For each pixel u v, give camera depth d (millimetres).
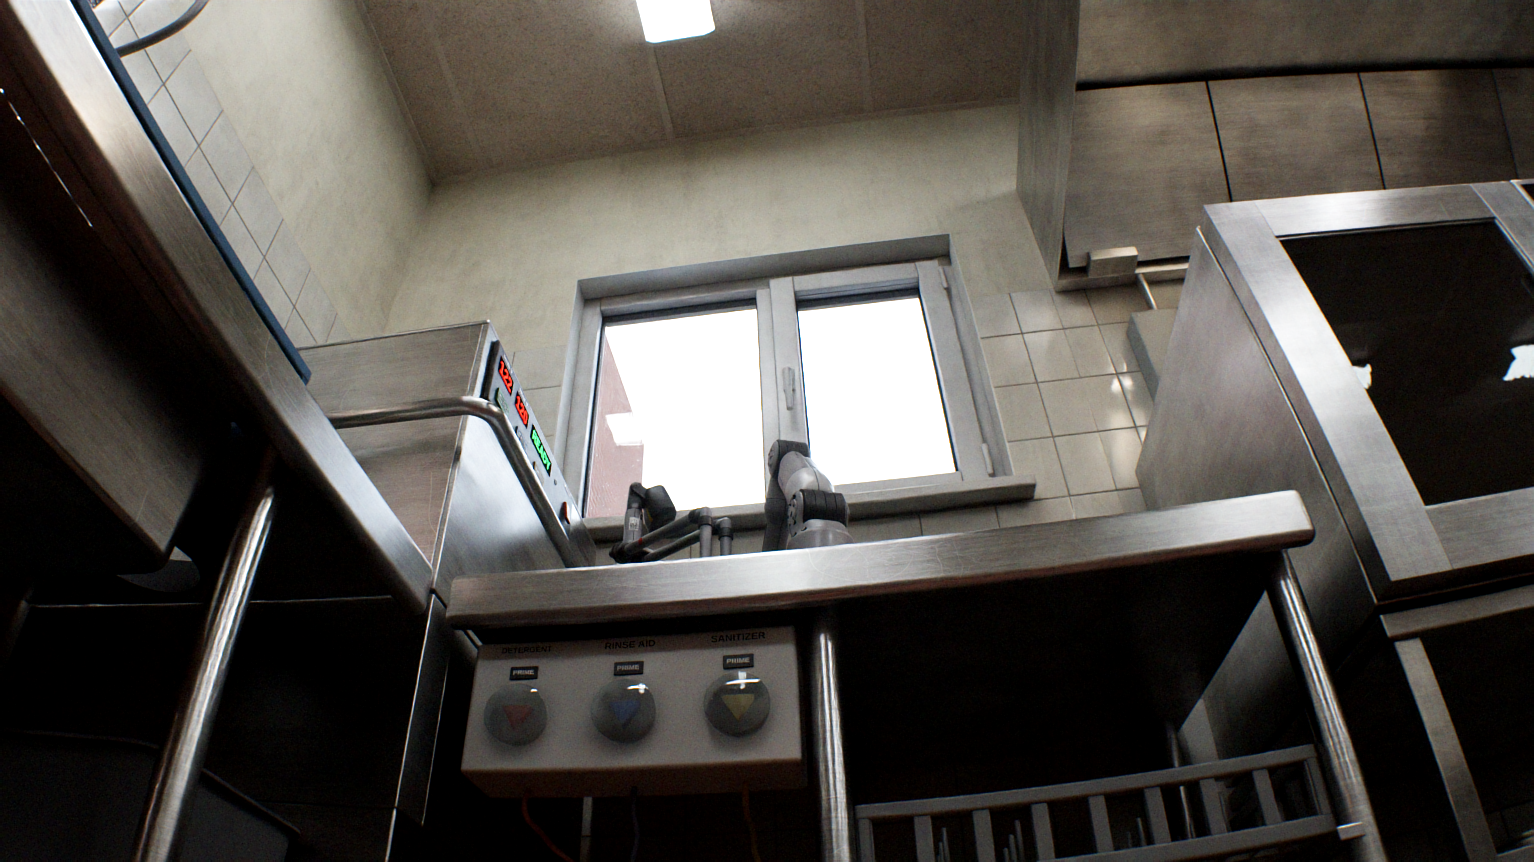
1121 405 1953
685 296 2558
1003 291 2244
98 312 706
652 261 2564
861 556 1049
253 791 974
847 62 2689
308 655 1086
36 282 639
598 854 1545
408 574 1054
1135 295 2152
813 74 2725
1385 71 2082
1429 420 1494
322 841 923
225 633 769
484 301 2592
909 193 2556
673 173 2822
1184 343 1465
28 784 723
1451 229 1207
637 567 1098
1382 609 914
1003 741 1451
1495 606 860
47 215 651
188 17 1183
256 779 984
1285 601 939
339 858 907
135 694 1088
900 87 2745
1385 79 2051
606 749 1000
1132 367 2014
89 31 659
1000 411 2010
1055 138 1999
